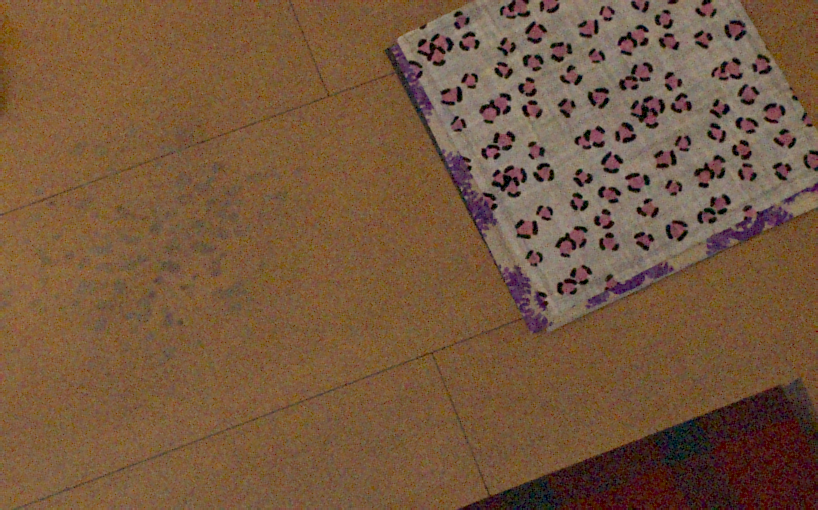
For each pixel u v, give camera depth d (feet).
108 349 3.817
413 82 3.944
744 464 1.576
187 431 3.779
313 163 3.912
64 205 3.888
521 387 3.804
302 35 3.979
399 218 3.886
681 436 1.581
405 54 3.954
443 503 3.748
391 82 3.955
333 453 3.770
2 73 3.954
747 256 3.871
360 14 3.990
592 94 3.936
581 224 3.870
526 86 3.939
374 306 3.842
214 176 3.904
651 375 3.812
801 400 1.610
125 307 3.838
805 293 3.854
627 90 3.937
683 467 1.573
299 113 3.938
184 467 3.762
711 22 3.974
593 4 3.981
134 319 3.832
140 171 3.906
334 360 3.815
